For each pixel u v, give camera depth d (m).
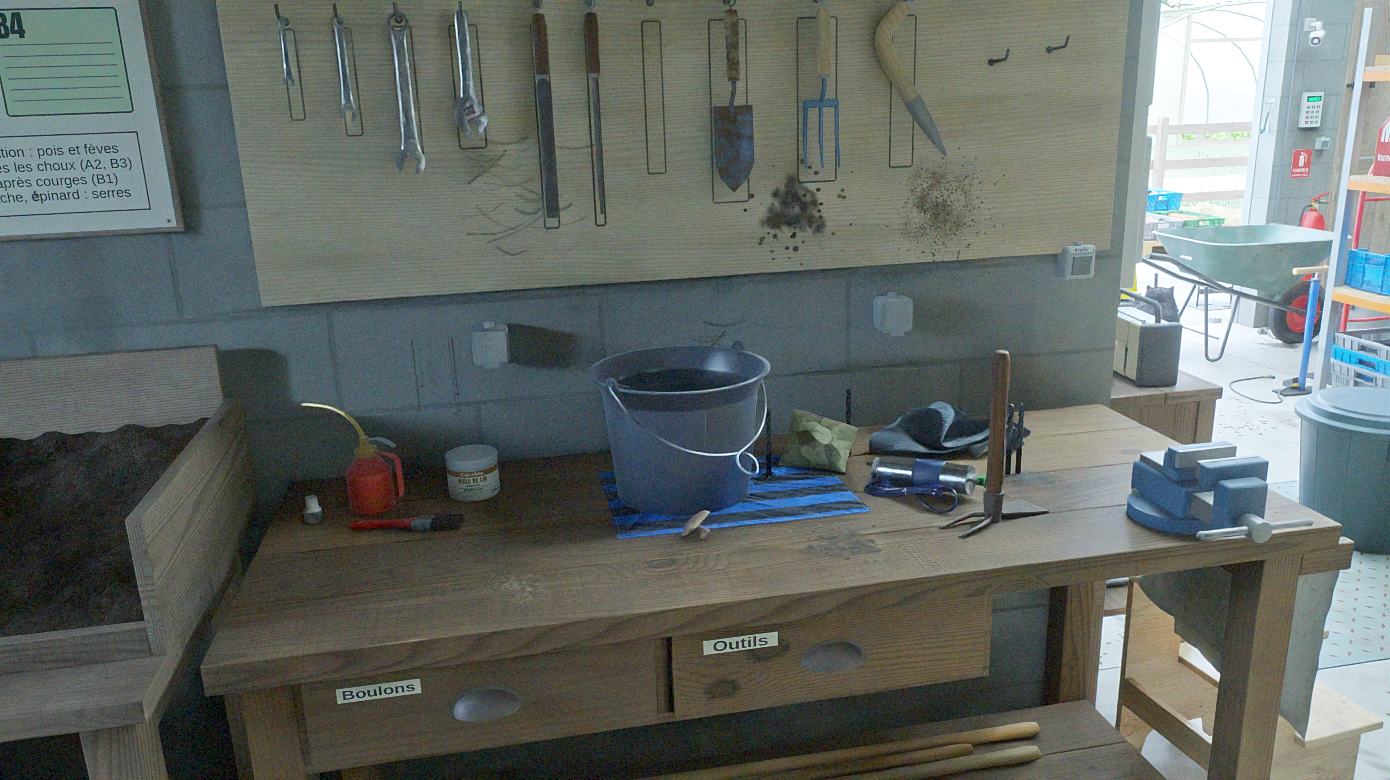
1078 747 2.204
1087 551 1.570
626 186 1.926
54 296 1.807
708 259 1.993
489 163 1.867
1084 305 2.204
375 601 1.488
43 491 1.656
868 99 1.971
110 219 1.776
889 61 1.918
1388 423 3.320
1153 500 1.674
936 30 1.961
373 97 1.800
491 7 1.799
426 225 1.875
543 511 1.786
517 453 2.046
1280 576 1.685
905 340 2.144
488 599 1.483
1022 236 2.108
